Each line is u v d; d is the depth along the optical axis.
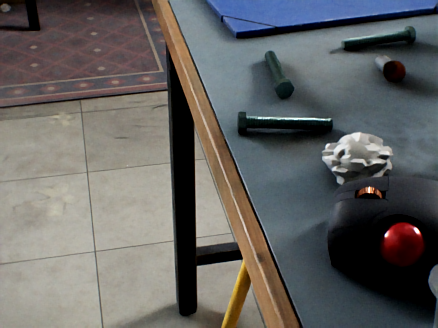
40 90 2.243
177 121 1.176
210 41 0.798
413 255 0.450
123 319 1.442
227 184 0.571
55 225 1.691
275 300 0.461
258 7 0.864
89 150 1.966
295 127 0.631
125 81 2.302
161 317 1.448
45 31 2.627
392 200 0.473
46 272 1.555
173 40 0.802
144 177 1.861
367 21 0.852
